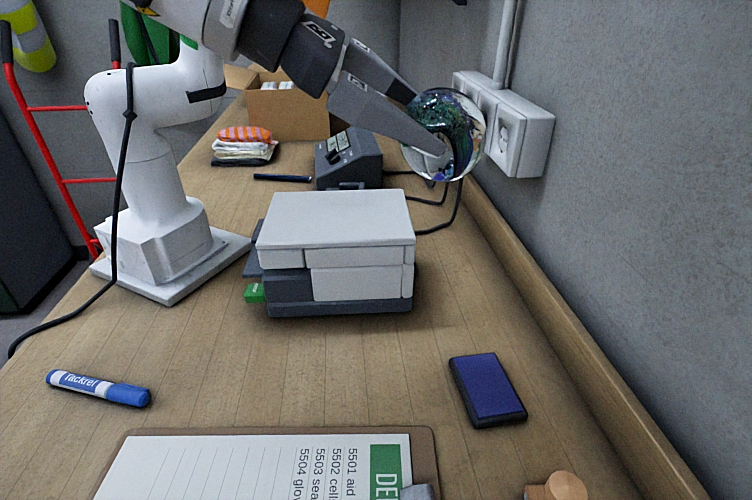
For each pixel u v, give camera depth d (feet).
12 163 5.945
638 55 1.244
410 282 1.735
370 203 1.873
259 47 0.913
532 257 1.889
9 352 1.700
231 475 1.220
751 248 0.929
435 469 1.240
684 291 1.122
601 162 1.449
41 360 1.625
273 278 1.687
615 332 1.424
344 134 3.304
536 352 1.653
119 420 1.399
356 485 1.195
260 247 1.590
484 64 2.542
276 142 3.678
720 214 1.001
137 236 1.864
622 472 1.244
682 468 1.060
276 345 1.689
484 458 1.282
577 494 0.982
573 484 0.999
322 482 1.202
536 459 1.279
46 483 1.222
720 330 1.019
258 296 1.740
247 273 1.799
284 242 1.591
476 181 2.818
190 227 1.997
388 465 1.244
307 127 3.874
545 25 1.782
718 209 1.006
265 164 3.417
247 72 4.249
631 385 1.357
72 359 1.629
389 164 3.408
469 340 1.710
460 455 1.291
